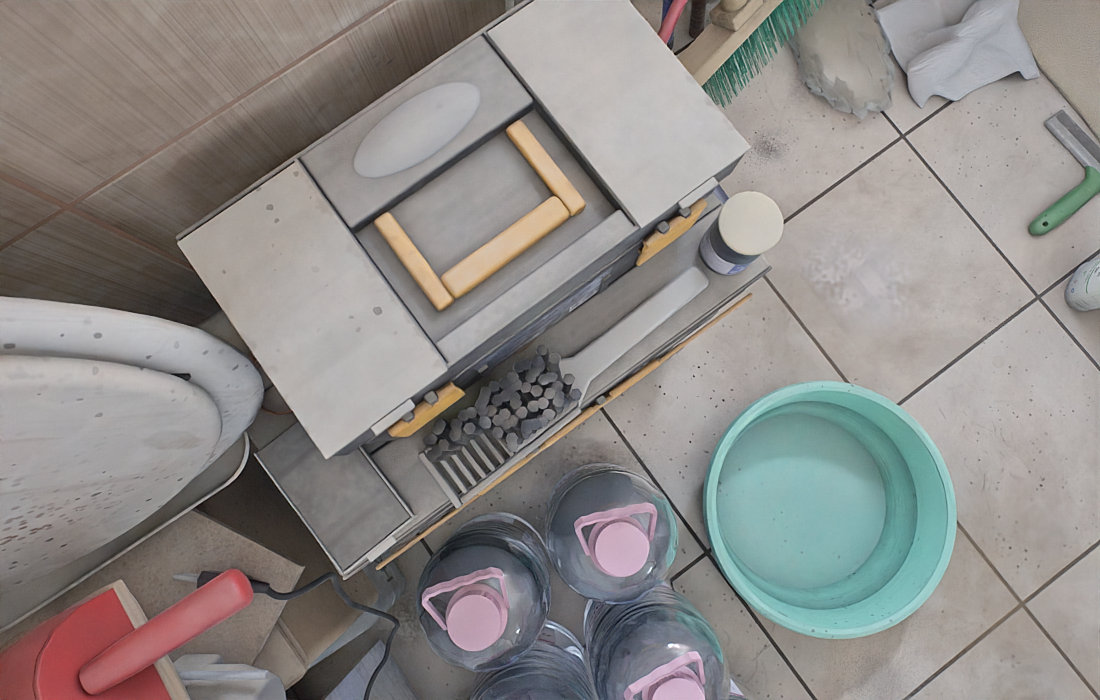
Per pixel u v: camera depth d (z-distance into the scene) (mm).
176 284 562
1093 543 1046
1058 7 1167
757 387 1072
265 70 417
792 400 969
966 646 1021
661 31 1025
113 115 374
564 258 415
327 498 516
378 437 445
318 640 611
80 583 558
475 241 428
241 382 457
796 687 1007
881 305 1094
